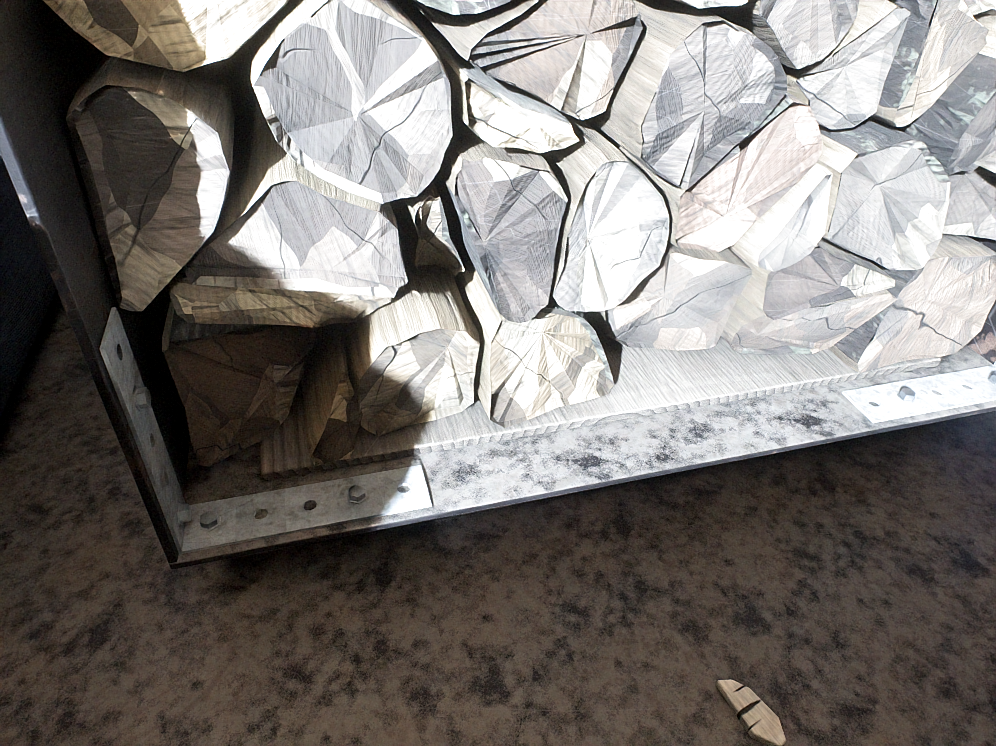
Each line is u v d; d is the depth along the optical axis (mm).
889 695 391
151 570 443
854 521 493
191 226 335
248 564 449
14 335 554
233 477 430
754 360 530
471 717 375
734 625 424
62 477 504
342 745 361
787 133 404
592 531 479
